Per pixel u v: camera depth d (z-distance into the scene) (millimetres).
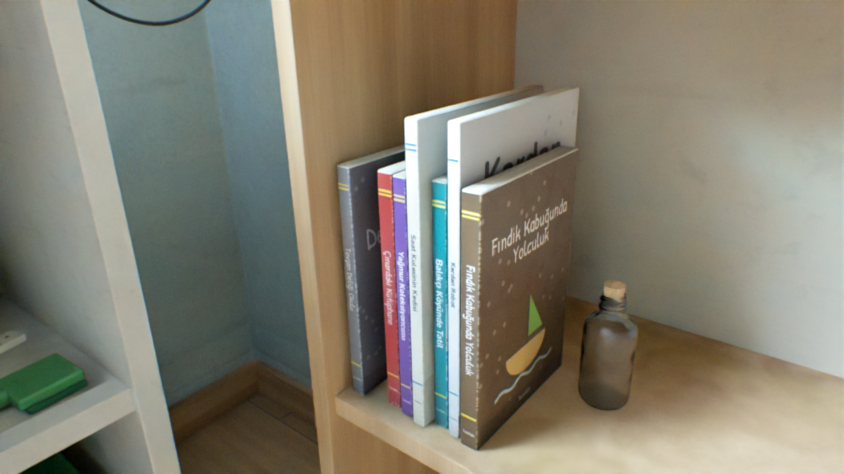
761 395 477
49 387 515
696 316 558
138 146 897
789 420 449
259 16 856
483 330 392
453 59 517
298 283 999
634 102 535
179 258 991
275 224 989
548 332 481
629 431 441
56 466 700
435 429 448
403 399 460
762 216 497
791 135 467
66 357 587
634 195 561
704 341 551
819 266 482
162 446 569
